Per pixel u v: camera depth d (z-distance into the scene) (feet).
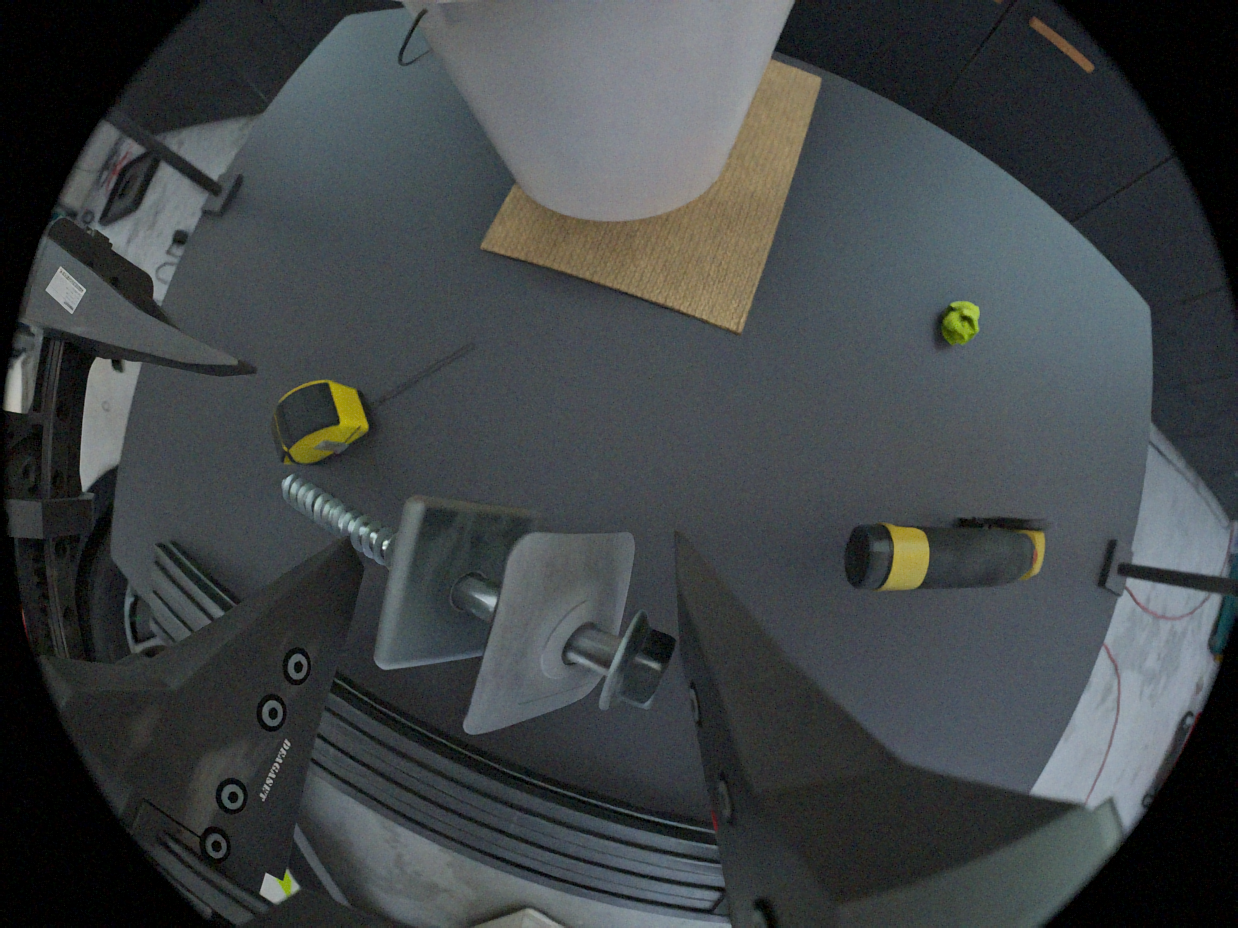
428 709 1.219
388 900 3.480
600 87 0.656
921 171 1.255
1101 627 1.157
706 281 1.239
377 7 2.273
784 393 1.234
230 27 2.058
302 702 0.239
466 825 1.069
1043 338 1.218
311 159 1.319
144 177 3.888
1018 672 1.169
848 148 1.264
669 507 1.229
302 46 2.680
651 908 1.039
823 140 1.267
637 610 1.219
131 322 0.208
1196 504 3.383
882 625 1.198
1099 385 1.202
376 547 0.312
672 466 1.233
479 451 1.248
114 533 1.284
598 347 1.252
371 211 1.294
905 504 1.211
